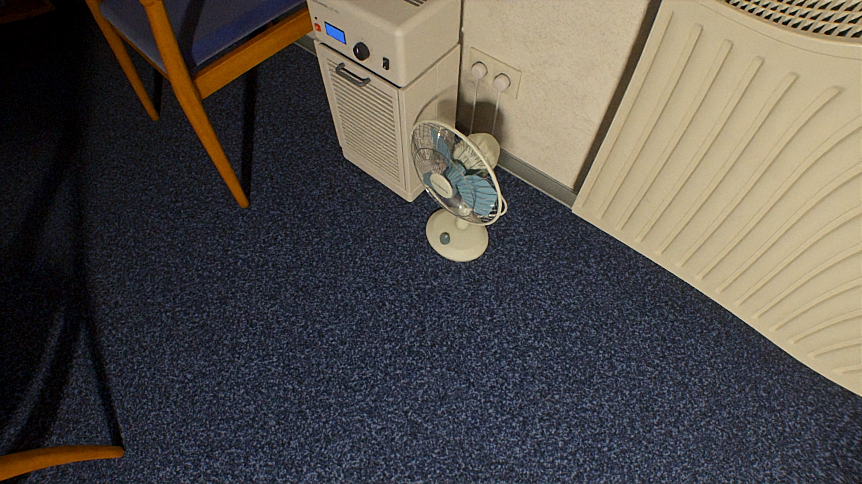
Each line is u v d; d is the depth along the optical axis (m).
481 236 1.232
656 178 0.890
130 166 1.423
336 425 1.025
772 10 0.575
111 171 1.417
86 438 1.003
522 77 1.110
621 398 1.041
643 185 0.930
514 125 1.242
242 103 1.549
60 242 1.286
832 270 0.730
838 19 0.565
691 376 1.059
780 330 0.906
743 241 0.838
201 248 1.264
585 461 0.976
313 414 1.038
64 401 1.047
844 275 0.722
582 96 1.032
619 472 0.961
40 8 1.769
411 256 1.238
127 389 1.068
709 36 0.628
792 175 0.680
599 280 1.191
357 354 1.105
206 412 1.043
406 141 1.084
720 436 0.983
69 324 1.153
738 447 0.967
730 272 0.913
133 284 1.212
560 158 1.213
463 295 1.177
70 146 1.487
